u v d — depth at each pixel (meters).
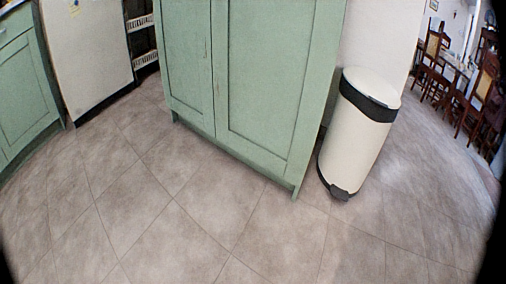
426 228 0.419
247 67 0.487
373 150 0.485
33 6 0.367
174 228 0.511
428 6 1.956
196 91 0.669
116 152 0.719
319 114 0.407
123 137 0.806
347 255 0.446
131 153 0.731
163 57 0.706
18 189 0.317
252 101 0.527
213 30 0.492
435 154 0.783
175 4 0.546
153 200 0.574
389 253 0.408
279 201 0.622
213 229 0.529
